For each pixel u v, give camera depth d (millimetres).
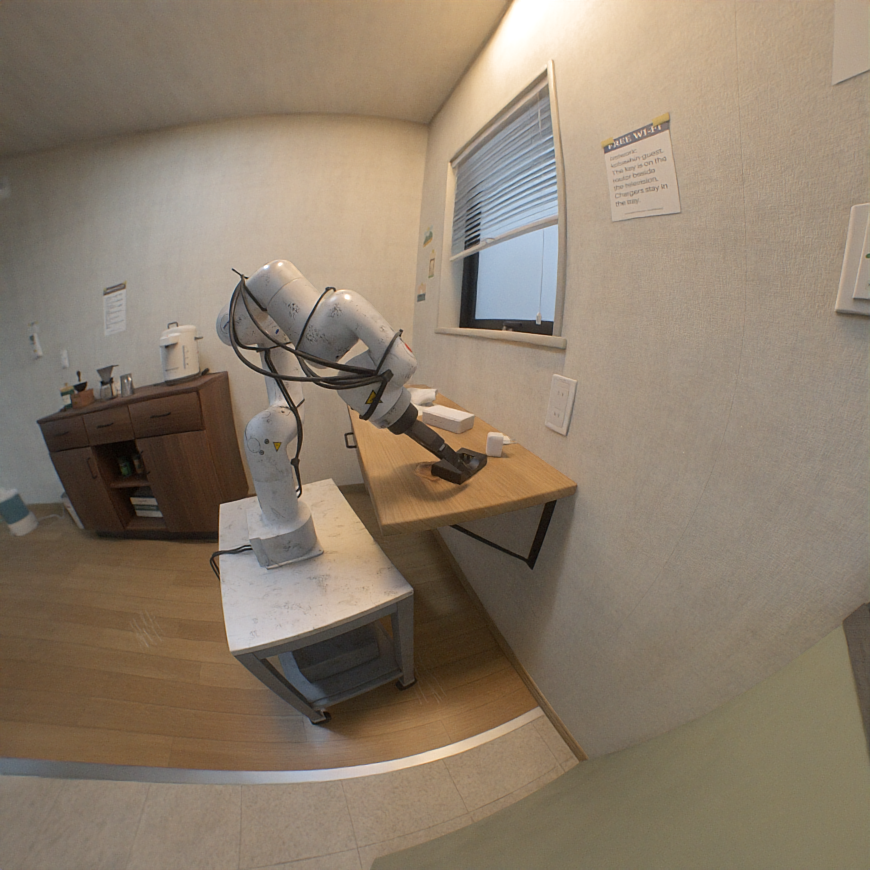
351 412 887
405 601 456
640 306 342
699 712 167
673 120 121
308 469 1608
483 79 421
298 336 342
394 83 557
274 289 309
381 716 564
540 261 709
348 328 342
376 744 465
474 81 464
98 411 619
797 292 97
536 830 131
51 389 584
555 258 649
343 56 353
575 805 155
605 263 382
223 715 397
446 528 1284
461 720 566
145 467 809
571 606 540
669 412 329
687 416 298
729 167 101
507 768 389
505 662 775
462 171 825
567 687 504
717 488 251
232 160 675
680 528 310
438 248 1070
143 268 725
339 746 435
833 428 87
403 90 613
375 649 585
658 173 197
